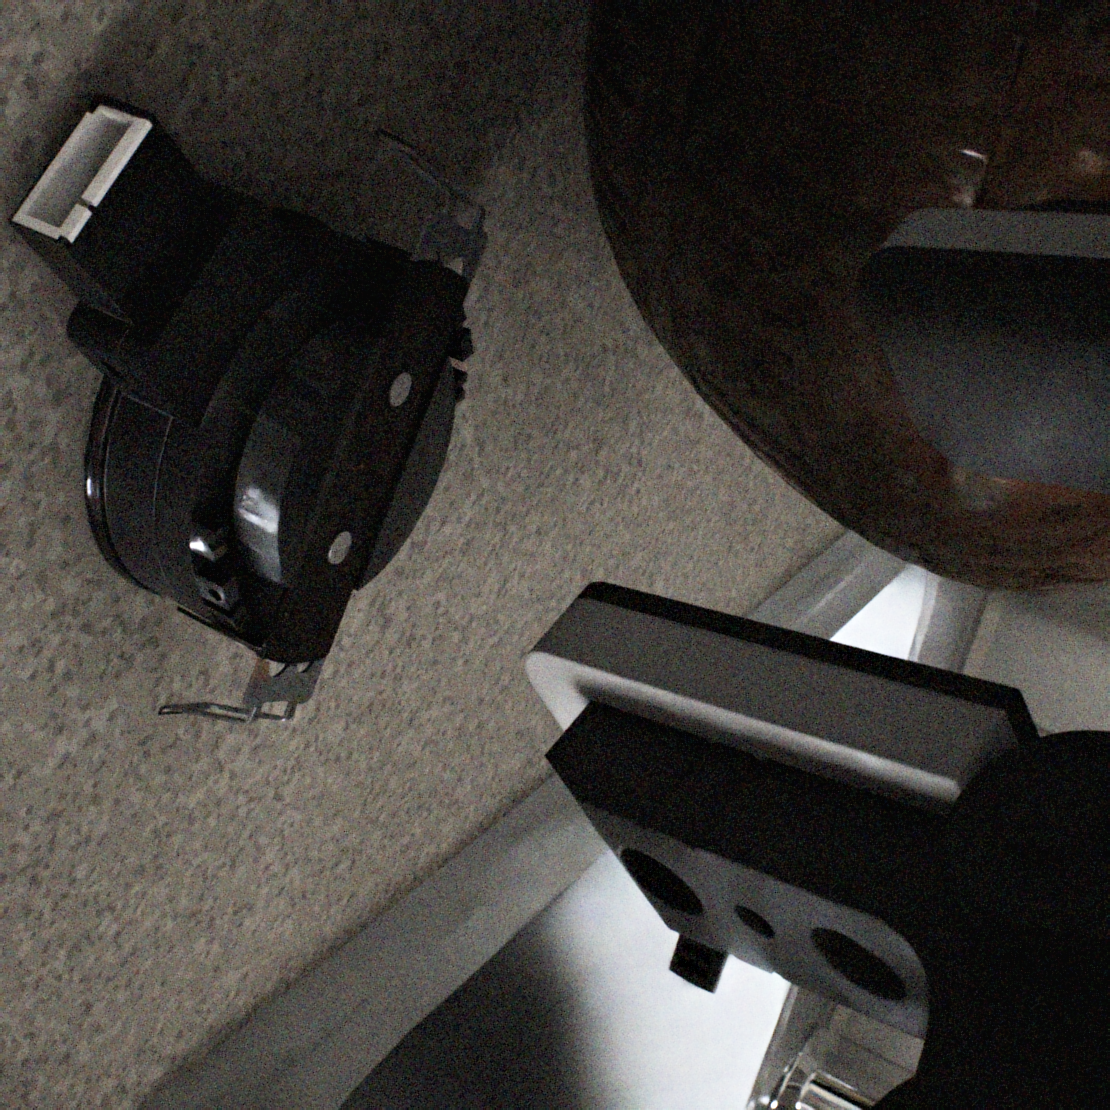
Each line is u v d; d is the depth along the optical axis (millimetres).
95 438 172
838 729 95
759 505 378
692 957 693
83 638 185
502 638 285
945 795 91
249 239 161
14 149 148
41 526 172
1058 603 700
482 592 271
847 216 177
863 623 608
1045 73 161
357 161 195
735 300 195
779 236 185
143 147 148
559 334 258
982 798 85
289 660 185
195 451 167
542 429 266
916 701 94
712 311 201
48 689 183
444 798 290
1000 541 197
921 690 95
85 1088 223
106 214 147
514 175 227
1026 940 79
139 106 160
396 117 198
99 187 145
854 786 97
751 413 208
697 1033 705
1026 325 124
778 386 198
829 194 178
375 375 178
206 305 160
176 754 211
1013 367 129
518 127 223
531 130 226
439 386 189
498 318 239
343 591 190
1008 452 136
